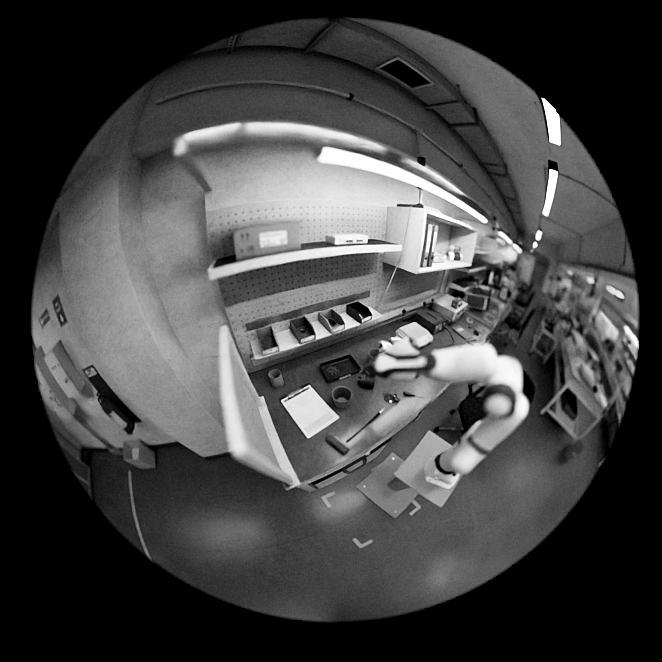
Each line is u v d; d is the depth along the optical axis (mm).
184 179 450
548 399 1203
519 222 2928
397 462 1214
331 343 1417
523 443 908
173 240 576
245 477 1034
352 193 951
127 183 194
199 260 709
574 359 811
